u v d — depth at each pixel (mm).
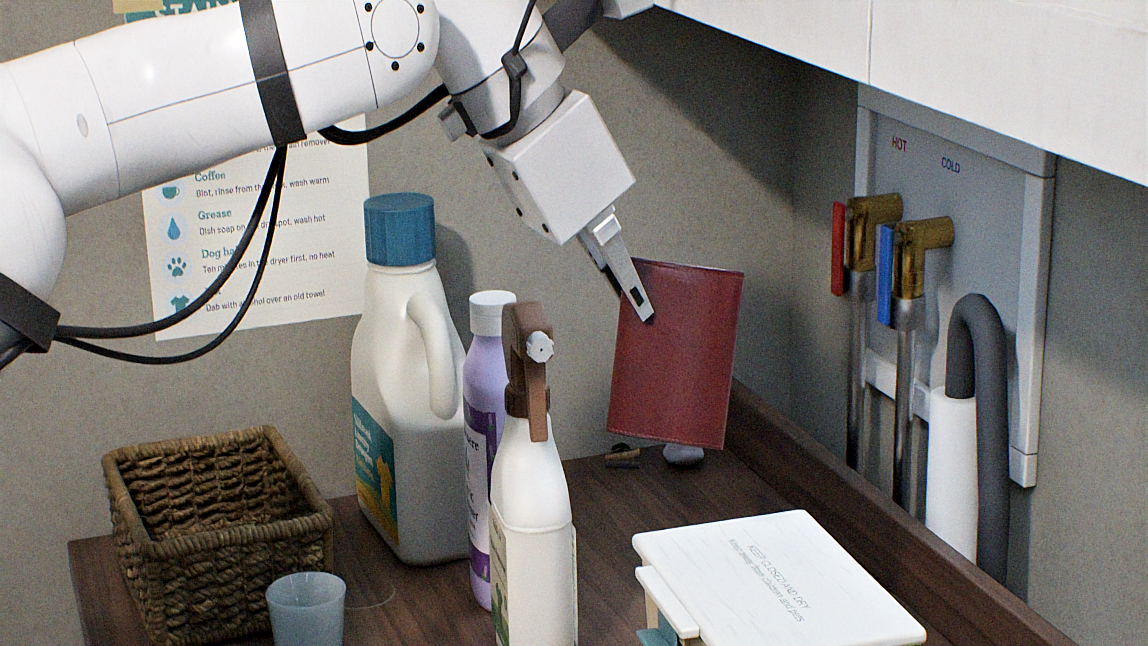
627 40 1841
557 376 1917
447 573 1700
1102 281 1441
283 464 1731
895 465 1691
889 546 1622
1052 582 1555
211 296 1165
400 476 1689
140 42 1120
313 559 1595
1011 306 1558
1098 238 1440
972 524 1603
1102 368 1454
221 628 1587
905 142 1696
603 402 1941
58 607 1827
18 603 1814
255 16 1099
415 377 1709
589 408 1938
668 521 1784
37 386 1762
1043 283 1508
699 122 1887
